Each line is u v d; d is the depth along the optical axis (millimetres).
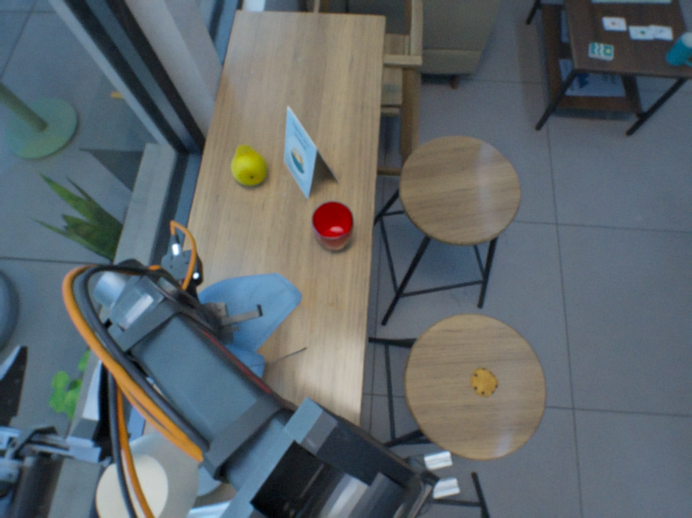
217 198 785
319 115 843
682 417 1558
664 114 2004
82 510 764
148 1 638
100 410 386
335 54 895
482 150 1114
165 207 931
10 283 1738
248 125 838
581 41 1619
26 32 2229
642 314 1688
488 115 2011
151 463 446
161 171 996
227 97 861
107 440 373
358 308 714
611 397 1586
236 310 678
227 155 815
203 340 310
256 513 214
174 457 467
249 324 692
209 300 658
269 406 247
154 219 956
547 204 1853
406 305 1712
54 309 1724
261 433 242
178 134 904
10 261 1796
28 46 2196
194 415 271
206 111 890
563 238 1800
